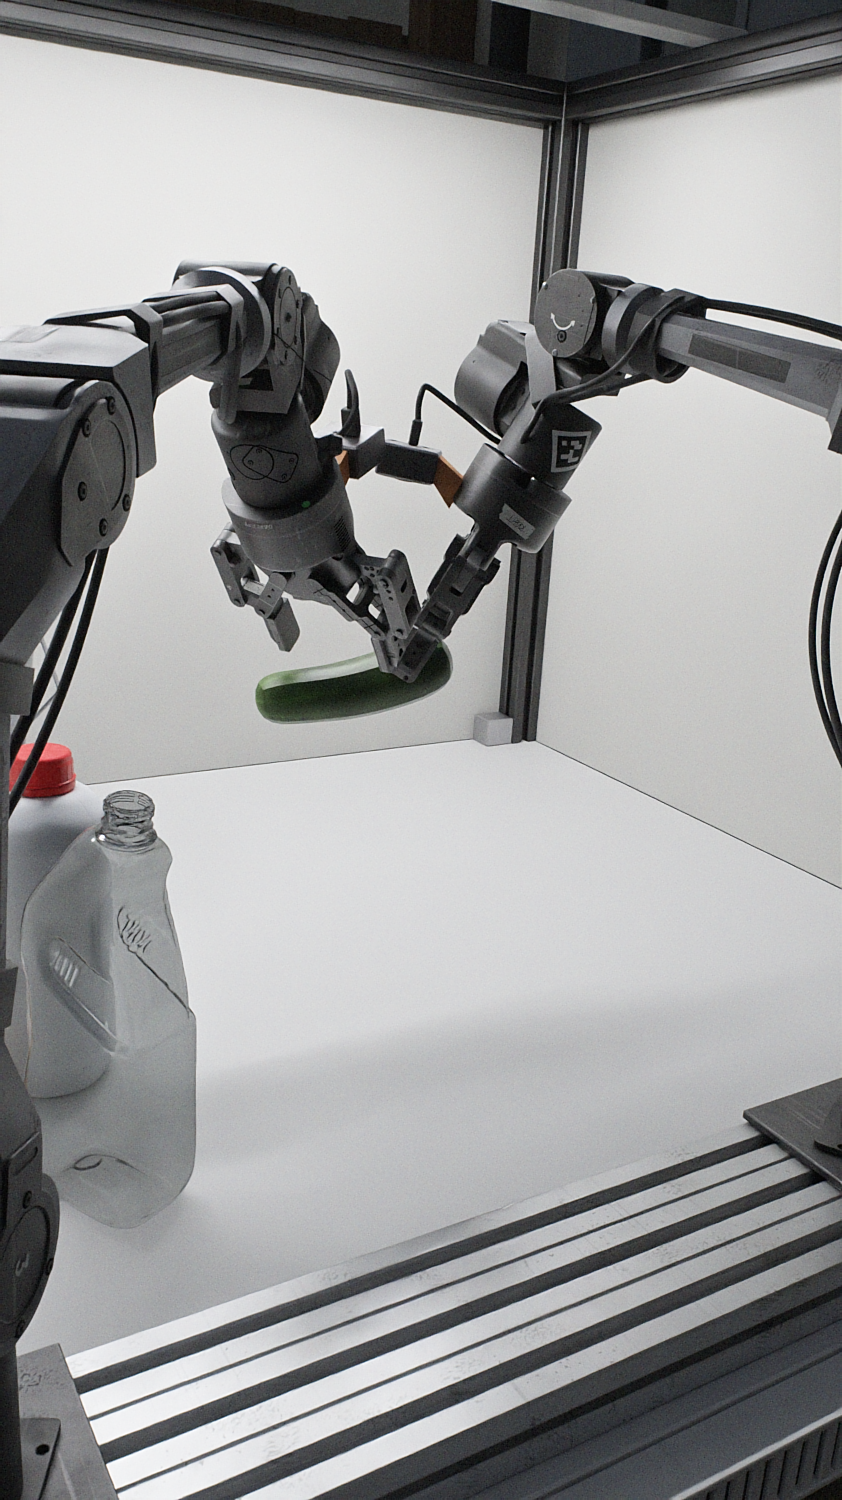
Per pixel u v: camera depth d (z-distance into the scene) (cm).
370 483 149.0
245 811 136.3
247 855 124.4
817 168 118.0
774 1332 63.8
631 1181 71.1
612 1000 99.7
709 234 131.0
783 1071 90.9
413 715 161.6
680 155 133.5
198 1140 79.1
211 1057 88.4
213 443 137.8
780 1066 91.5
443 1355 57.8
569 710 161.0
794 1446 59.9
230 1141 79.2
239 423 71.5
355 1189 75.3
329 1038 91.8
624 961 106.5
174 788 142.1
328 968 102.3
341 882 119.2
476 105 138.7
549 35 213.2
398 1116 82.8
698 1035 95.2
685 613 140.2
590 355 80.8
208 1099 83.5
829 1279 65.1
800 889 123.8
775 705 129.7
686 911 117.2
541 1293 62.0
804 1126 76.2
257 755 151.7
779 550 127.1
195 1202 73.3
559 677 162.1
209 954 103.5
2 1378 45.4
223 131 128.9
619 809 143.6
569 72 186.2
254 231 133.4
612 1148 80.7
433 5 225.7
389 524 151.8
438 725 164.1
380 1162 77.9
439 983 100.9
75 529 41.7
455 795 145.2
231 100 128.4
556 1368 57.4
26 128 119.6
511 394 87.1
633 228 141.1
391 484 150.4
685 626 140.4
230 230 132.1
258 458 71.6
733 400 130.5
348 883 119.1
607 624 152.4
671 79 129.2
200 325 56.3
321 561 77.4
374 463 83.1
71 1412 52.8
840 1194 70.9
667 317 76.4
